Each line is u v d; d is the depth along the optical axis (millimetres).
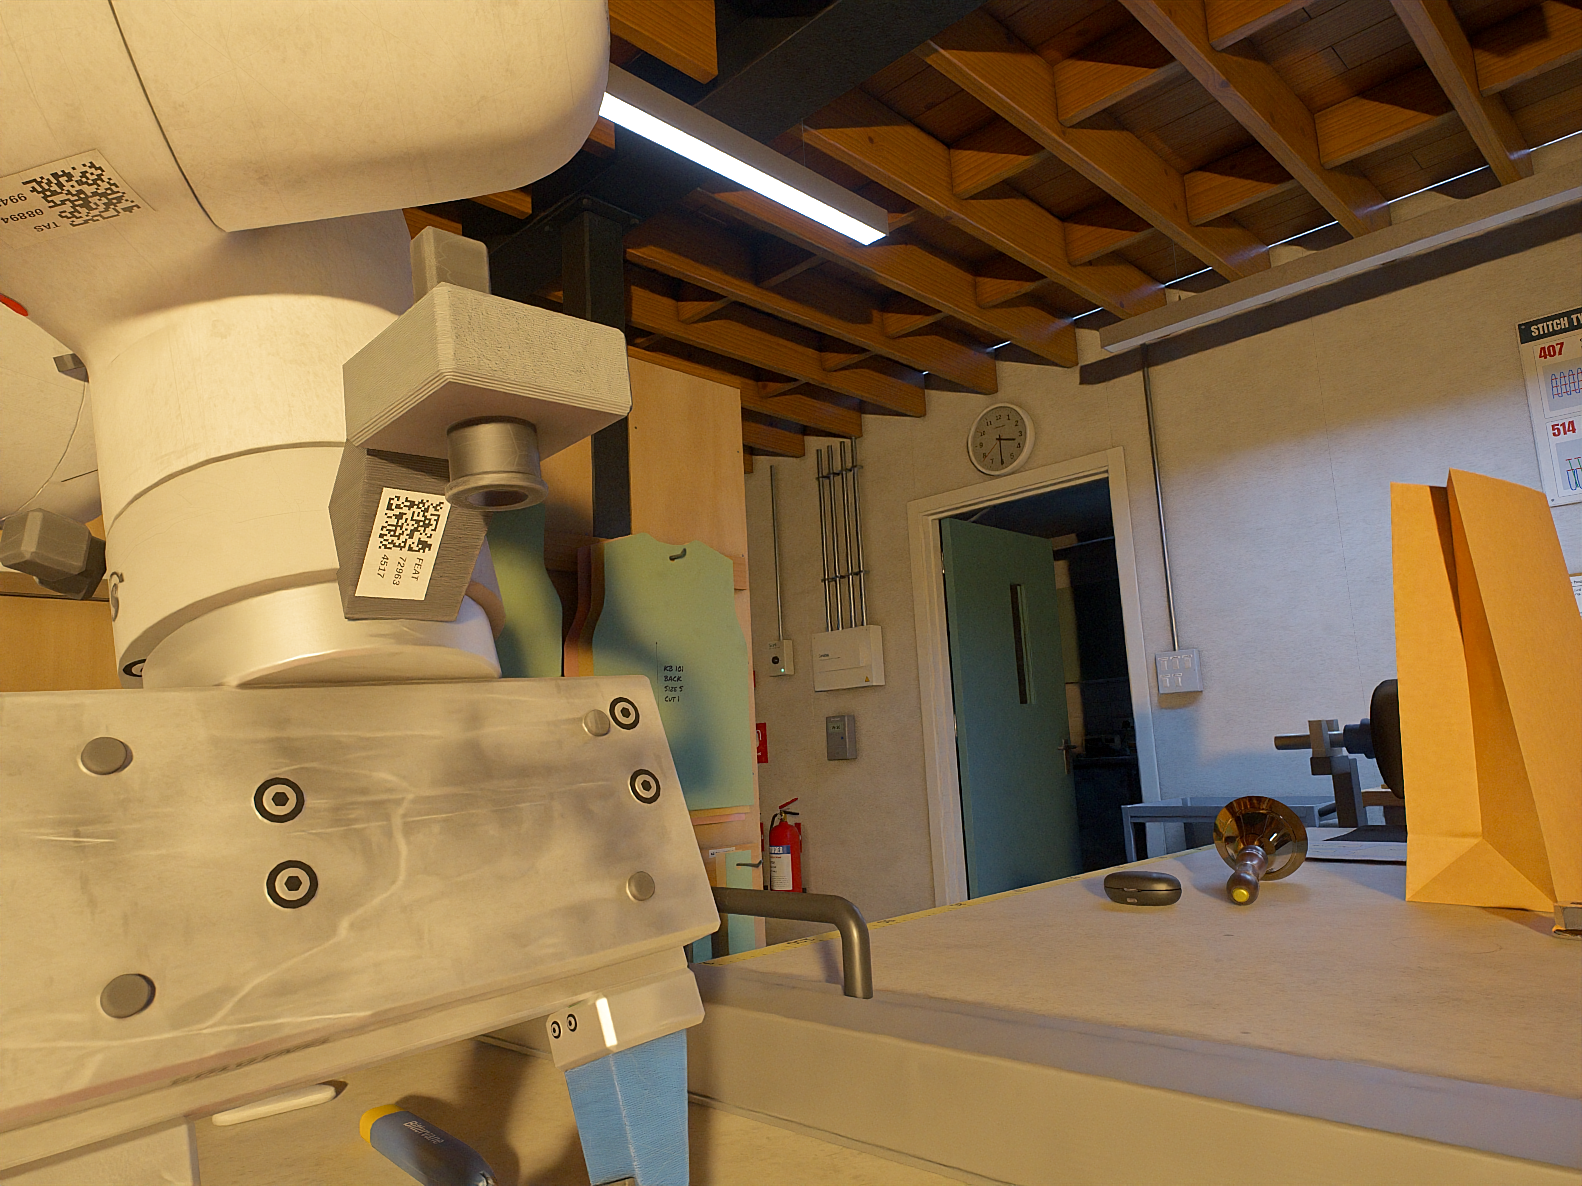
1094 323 4084
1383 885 906
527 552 2264
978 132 2851
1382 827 1379
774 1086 387
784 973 662
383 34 172
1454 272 3231
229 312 212
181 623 194
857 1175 339
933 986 604
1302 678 3447
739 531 2898
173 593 191
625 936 214
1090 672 7466
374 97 178
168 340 209
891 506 4736
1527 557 854
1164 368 3867
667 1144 212
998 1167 319
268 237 222
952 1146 331
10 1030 144
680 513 2751
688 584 2582
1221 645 3641
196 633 192
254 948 168
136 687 211
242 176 183
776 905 468
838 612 4858
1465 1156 237
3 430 350
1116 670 7287
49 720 165
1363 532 3352
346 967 176
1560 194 2472
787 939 4984
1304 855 946
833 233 3099
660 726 248
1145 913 820
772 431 4999
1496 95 2772
